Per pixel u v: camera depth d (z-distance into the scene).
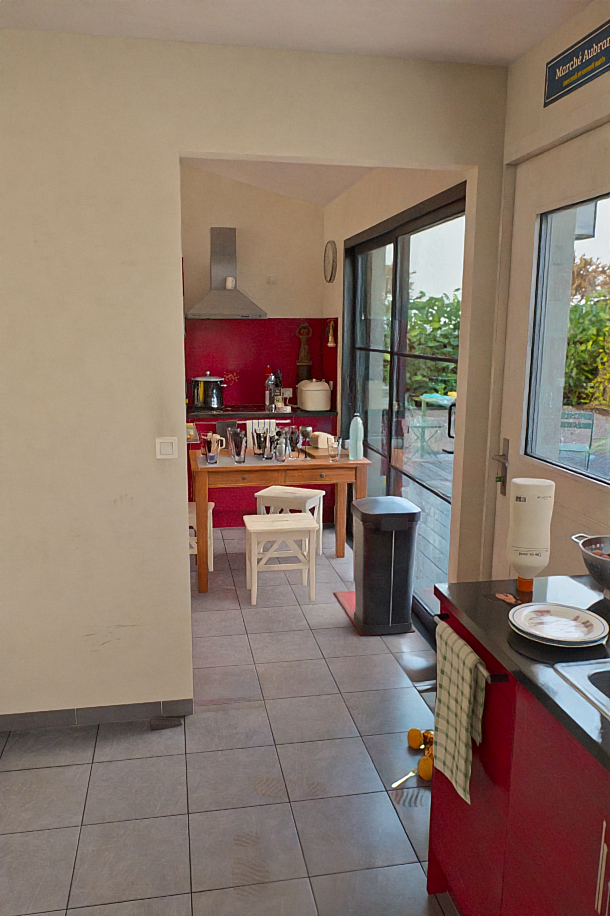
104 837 2.183
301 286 5.809
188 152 2.495
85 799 2.361
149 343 2.575
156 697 2.845
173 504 2.705
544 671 1.343
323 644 3.528
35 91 2.352
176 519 2.719
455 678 1.594
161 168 2.468
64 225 2.447
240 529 5.522
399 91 2.562
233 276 5.531
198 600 4.084
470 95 2.611
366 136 2.572
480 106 2.625
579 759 1.198
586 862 1.185
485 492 2.891
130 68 2.390
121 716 2.825
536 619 1.539
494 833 1.535
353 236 4.813
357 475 4.231
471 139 2.642
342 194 5.125
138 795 2.381
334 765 2.552
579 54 2.155
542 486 1.678
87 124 2.399
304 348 5.796
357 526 3.638
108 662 2.780
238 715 2.877
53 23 2.265
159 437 2.647
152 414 2.626
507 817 1.474
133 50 2.381
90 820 2.258
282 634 3.639
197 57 2.421
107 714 2.813
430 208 3.397
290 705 2.956
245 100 2.475
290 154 2.537
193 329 5.714
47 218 2.433
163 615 2.784
